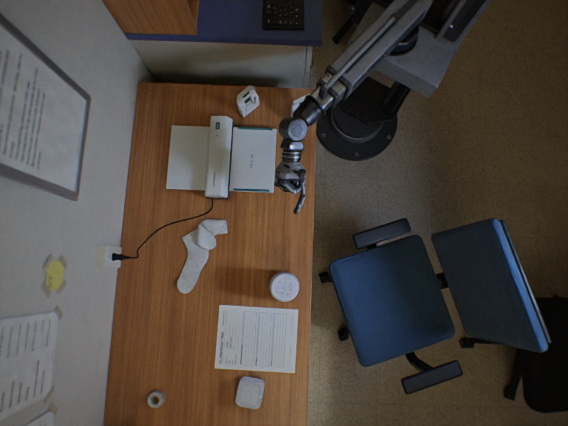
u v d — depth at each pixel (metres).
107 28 1.221
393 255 1.675
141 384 1.321
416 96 2.278
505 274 1.184
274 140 1.433
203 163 1.424
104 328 1.293
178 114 1.471
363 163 2.213
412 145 2.232
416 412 2.009
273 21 1.331
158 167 1.439
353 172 2.204
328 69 1.157
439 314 1.639
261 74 1.605
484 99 2.280
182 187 1.410
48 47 0.924
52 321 0.986
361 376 2.035
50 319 0.977
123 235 1.399
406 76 1.359
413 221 2.164
